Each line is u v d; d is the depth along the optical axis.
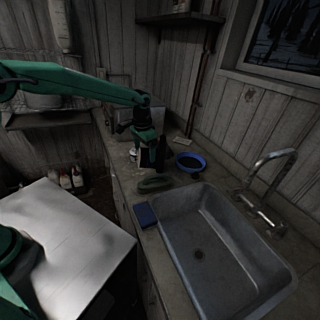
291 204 0.703
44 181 0.785
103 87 0.393
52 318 0.418
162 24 1.263
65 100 1.495
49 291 0.460
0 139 1.466
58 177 1.764
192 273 0.711
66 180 1.685
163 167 0.960
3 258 0.427
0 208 0.650
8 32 1.120
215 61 0.951
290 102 0.655
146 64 1.593
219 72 0.933
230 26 0.821
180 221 0.913
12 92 0.293
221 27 0.878
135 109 0.539
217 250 0.802
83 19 1.233
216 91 0.992
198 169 0.930
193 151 1.135
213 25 0.864
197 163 1.018
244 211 0.755
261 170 0.822
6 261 0.430
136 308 1.126
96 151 1.931
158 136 1.248
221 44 0.895
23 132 1.508
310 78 0.666
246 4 0.783
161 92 1.640
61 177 1.663
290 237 0.669
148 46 1.514
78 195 1.842
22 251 0.492
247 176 0.490
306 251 0.627
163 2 1.321
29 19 1.125
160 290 0.487
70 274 0.497
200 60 1.003
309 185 0.645
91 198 1.835
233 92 0.885
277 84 0.676
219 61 0.931
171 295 0.480
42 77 0.307
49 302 0.442
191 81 1.187
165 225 0.884
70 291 0.464
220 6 0.860
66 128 1.640
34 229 0.596
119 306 0.960
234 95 0.883
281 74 0.756
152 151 0.597
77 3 1.173
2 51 0.964
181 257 0.760
